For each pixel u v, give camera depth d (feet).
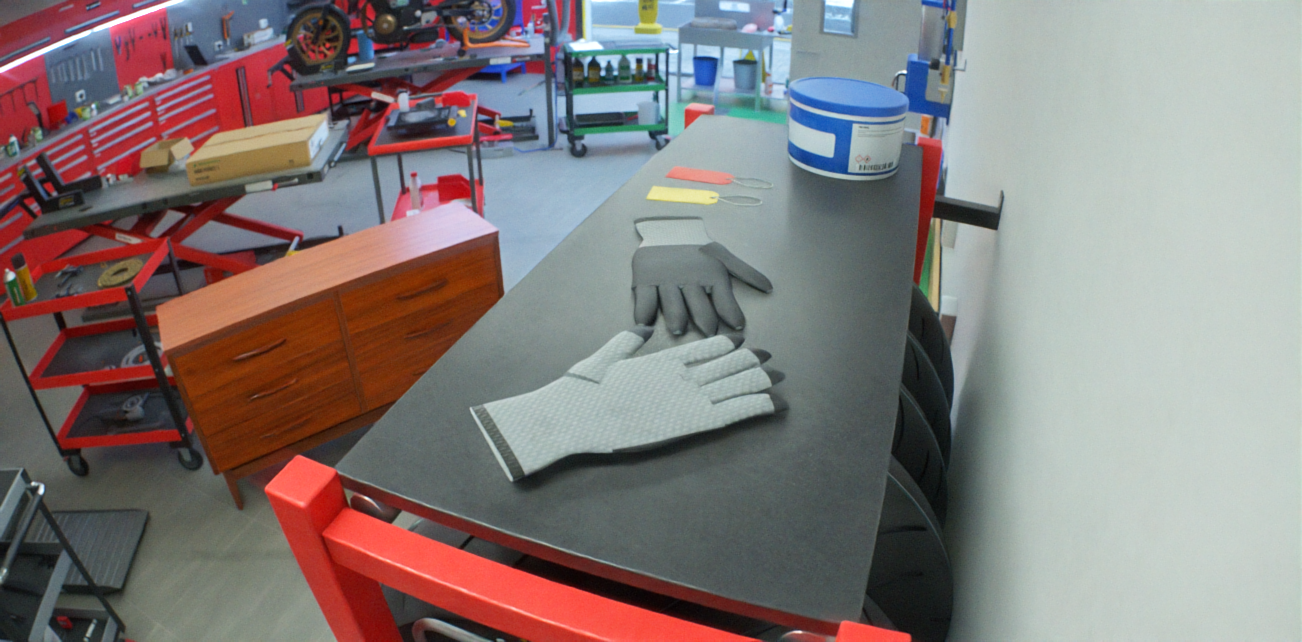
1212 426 0.854
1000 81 4.015
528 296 2.188
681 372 1.766
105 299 7.224
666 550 1.395
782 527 1.441
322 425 8.657
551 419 1.614
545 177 17.570
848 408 1.753
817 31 15.006
